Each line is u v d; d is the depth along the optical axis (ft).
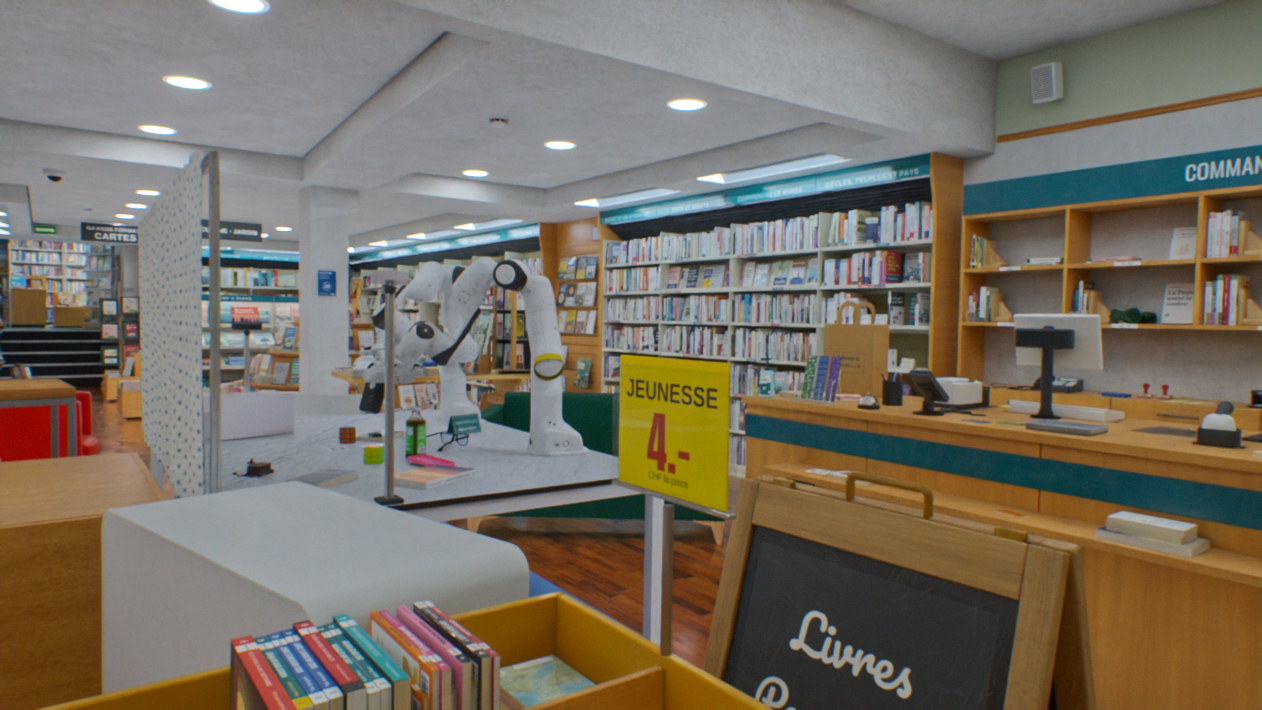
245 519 4.802
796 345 19.104
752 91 11.915
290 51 12.193
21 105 15.800
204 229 33.744
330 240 21.729
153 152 18.604
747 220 21.060
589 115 15.700
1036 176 14.346
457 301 9.235
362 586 3.655
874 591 3.945
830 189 17.930
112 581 4.973
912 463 9.400
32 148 17.296
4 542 5.506
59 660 5.718
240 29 11.293
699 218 22.254
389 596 3.664
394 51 12.095
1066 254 13.951
